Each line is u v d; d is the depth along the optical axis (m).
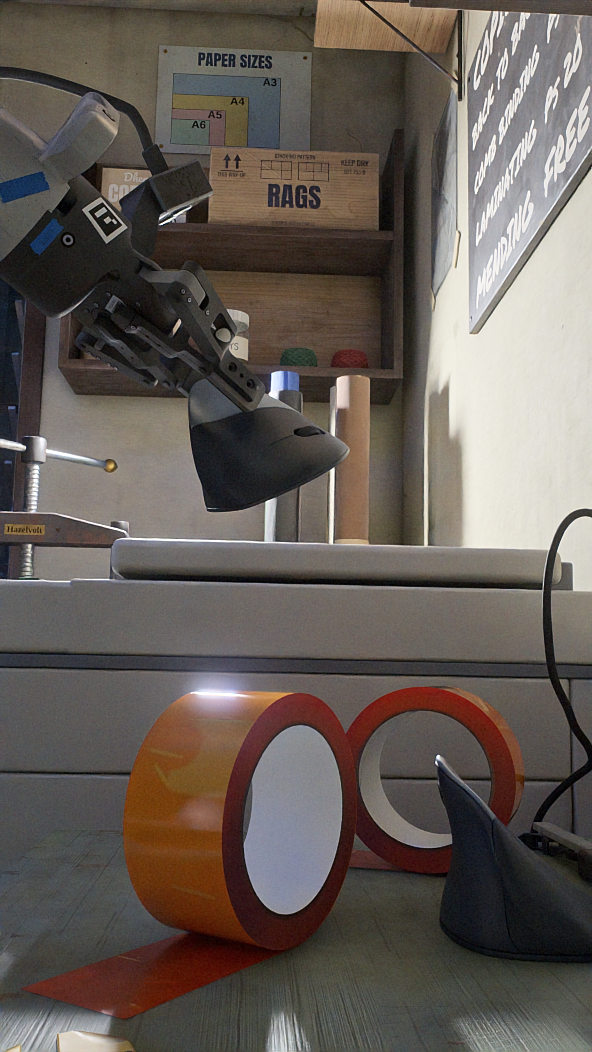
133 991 0.337
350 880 0.521
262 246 2.043
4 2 2.254
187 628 0.753
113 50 2.249
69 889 0.488
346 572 0.776
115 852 0.585
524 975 0.365
